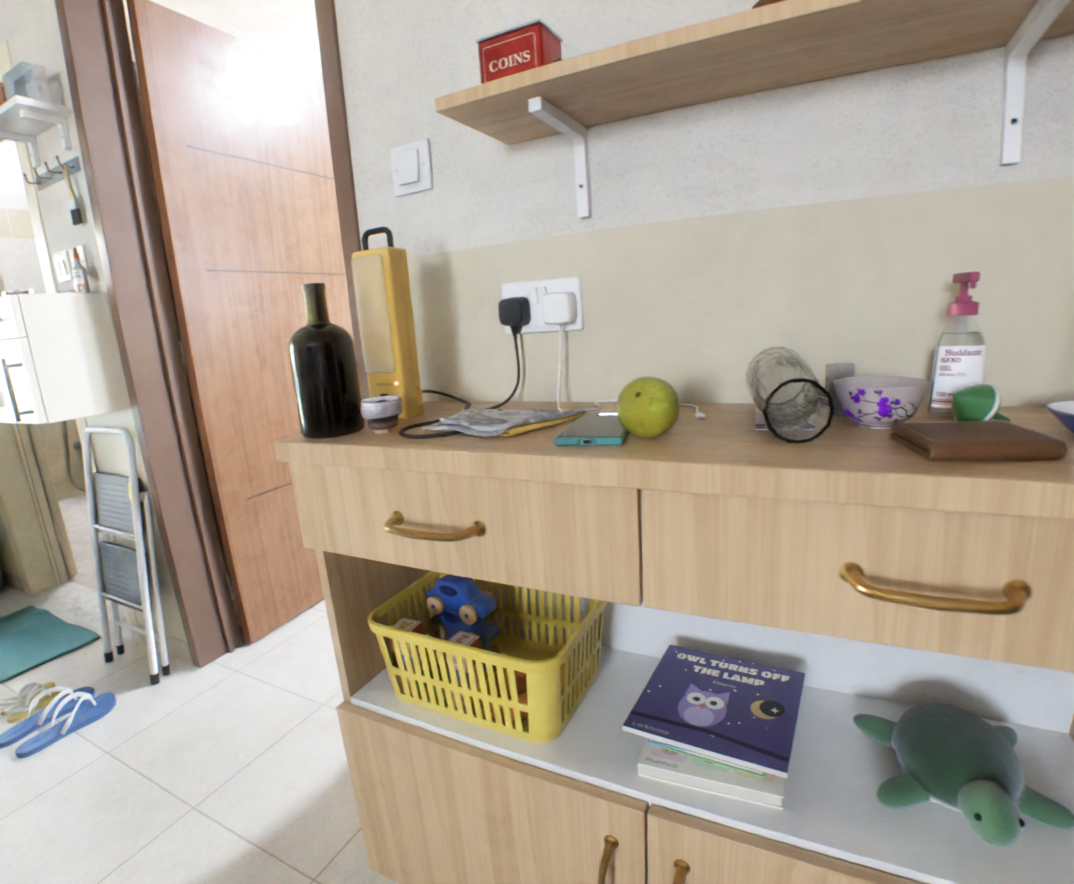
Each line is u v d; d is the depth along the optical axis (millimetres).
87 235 1514
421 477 703
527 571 663
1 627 2082
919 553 468
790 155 721
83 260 1534
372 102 990
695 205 790
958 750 613
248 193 1811
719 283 801
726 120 745
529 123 794
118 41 1451
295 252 2002
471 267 978
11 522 2301
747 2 698
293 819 1179
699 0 723
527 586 668
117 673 1757
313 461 759
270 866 1068
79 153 1447
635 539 589
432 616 1019
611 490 589
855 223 706
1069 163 593
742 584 548
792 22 533
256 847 1112
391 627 842
